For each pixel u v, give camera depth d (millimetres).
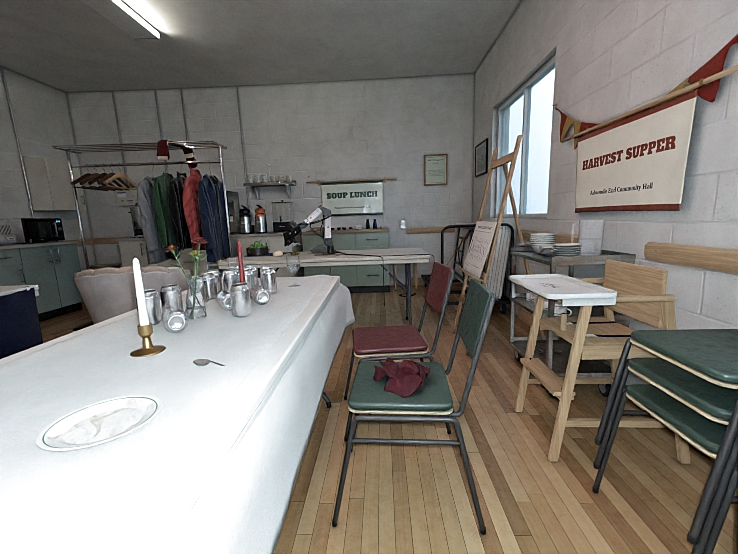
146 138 5539
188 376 811
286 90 5343
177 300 1327
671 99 1738
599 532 1261
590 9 2407
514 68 3717
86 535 406
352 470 1591
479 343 1188
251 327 1158
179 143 3379
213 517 507
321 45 4200
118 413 657
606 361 2225
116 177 3454
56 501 451
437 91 5261
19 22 3639
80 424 627
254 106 5398
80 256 5601
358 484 1508
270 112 5402
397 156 5429
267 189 5587
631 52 2031
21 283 4090
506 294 4115
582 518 1317
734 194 1471
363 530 1291
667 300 1468
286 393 883
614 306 1787
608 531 1264
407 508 1378
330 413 2055
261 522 685
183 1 3321
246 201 5631
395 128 5366
